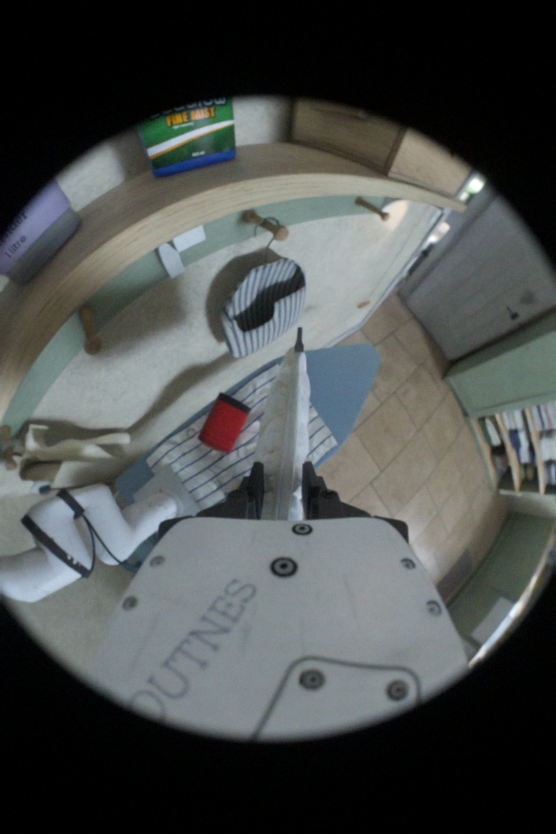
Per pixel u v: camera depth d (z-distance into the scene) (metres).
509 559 0.862
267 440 0.175
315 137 0.077
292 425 0.156
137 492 0.540
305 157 0.080
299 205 0.234
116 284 0.194
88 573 0.187
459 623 0.786
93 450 0.383
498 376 0.925
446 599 1.206
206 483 0.565
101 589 0.379
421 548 1.341
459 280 0.955
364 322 1.518
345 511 0.092
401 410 1.526
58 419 0.306
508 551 0.959
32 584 0.080
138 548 0.478
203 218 0.077
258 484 0.115
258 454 0.208
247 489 0.110
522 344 0.595
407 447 1.481
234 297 0.369
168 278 0.271
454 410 1.549
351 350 0.640
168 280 0.274
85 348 0.170
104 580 0.421
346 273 0.617
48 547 0.138
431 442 1.493
